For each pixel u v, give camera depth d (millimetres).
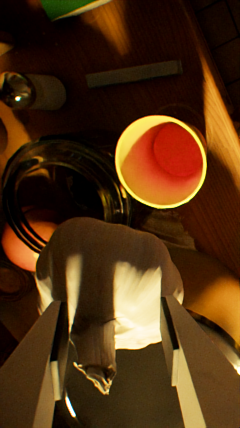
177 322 127
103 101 448
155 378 387
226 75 1210
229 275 497
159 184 419
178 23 416
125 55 429
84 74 438
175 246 514
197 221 500
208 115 450
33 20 419
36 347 107
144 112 451
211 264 488
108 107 450
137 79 426
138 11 413
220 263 507
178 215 497
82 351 126
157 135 457
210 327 361
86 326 139
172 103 447
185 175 474
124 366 383
